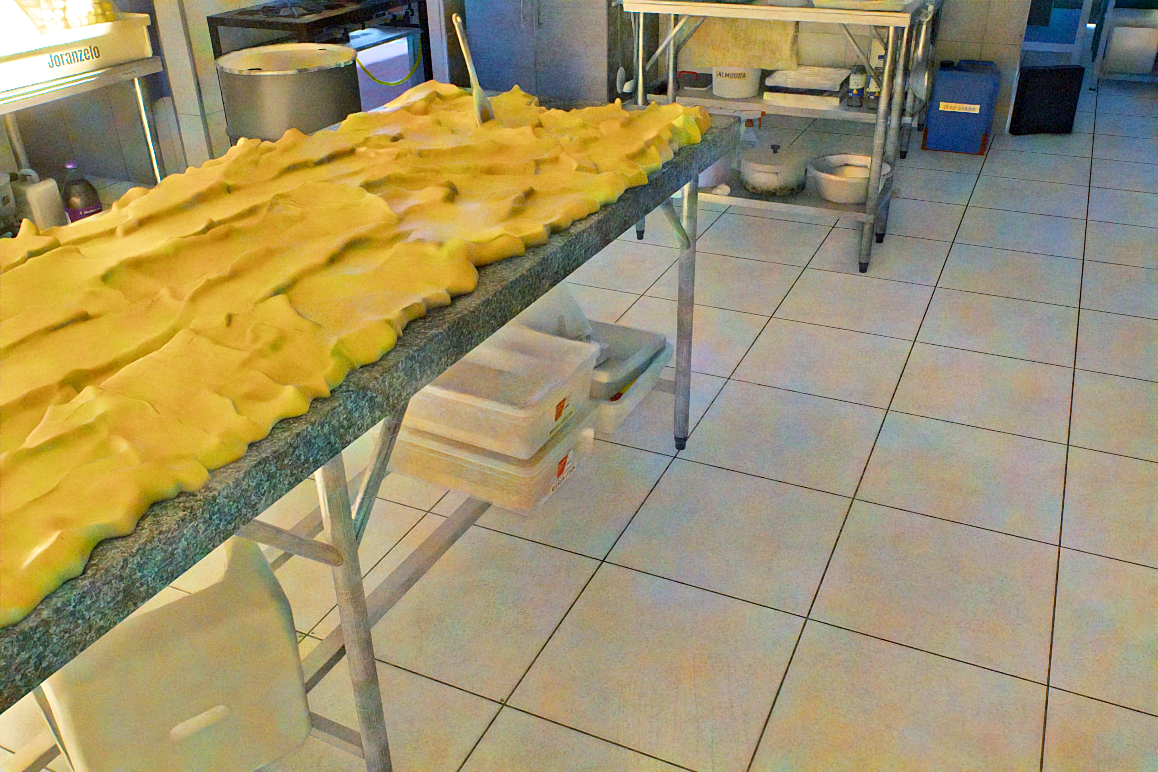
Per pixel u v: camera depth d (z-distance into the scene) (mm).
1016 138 5004
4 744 1791
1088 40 7108
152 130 2887
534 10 5033
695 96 5050
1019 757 1726
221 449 1042
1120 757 1722
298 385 1140
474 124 2093
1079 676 1885
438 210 1631
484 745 1769
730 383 2887
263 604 1344
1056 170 4546
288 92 3254
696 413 2745
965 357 2998
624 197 1751
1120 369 2916
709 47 3831
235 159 1852
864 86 4758
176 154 4450
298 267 1414
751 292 3438
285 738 1474
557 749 1759
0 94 2443
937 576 2139
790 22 3662
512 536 2286
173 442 1045
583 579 2152
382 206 1614
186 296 1323
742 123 3694
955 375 2903
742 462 2532
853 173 3667
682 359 2449
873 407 2755
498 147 1902
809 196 3626
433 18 5270
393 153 1895
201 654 1309
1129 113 5377
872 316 3256
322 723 1581
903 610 2050
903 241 3823
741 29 3753
